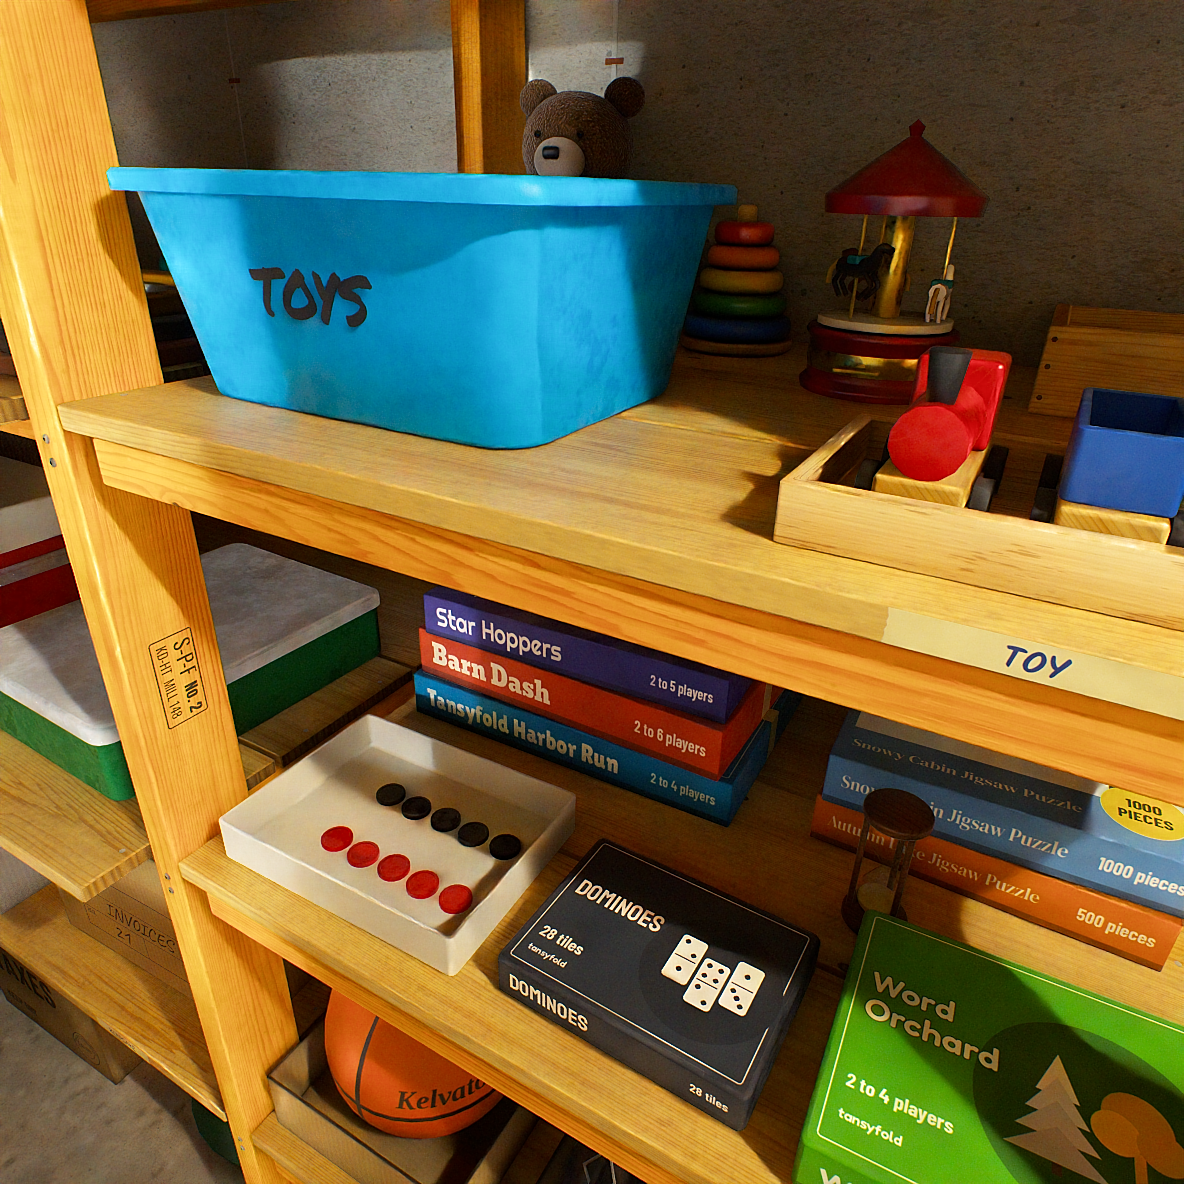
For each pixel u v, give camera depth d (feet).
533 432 1.616
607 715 2.763
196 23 3.762
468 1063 2.098
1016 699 1.042
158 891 3.287
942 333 2.094
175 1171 4.185
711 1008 1.940
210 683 2.464
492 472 1.507
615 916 2.179
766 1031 1.890
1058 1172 1.585
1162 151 2.264
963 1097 1.713
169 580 2.260
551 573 1.349
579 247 1.487
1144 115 2.255
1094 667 0.964
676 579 1.212
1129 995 2.163
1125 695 0.959
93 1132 4.346
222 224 1.665
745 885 2.475
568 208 1.411
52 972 3.717
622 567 1.253
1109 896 2.234
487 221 1.362
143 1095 4.527
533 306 1.460
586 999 1.954
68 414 1.868
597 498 1.394
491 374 1.523
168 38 3.878
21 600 3.697
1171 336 1.831
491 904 2.248
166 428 1.719
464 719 3.124
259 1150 3.200
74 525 2.044
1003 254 2.538
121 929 3.674
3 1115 4.413
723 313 2.592
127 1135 4.336
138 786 2.435
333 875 2.454
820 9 2.538
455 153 3.350
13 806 2.707
